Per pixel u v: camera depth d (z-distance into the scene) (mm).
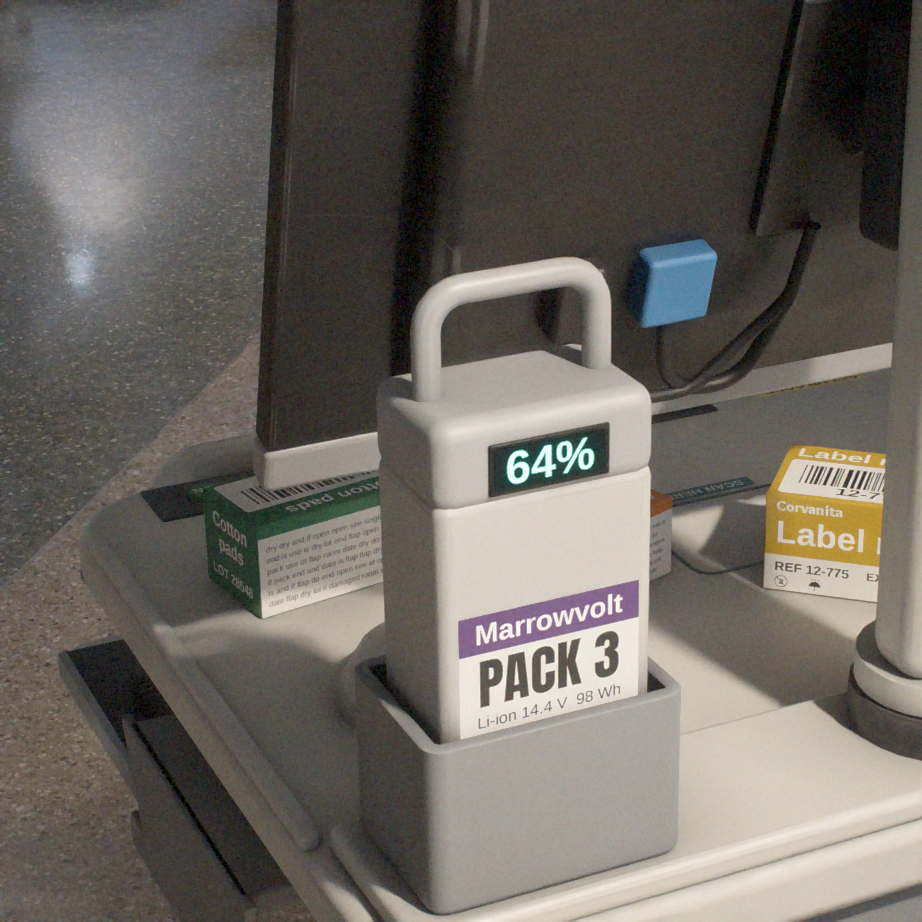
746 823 908
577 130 876
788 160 924
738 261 958
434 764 826
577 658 845
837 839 914
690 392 977
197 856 1116
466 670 826
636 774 866
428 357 800
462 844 842
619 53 862
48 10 7113
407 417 806
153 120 5877
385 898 868
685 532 1184
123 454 3885
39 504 3703
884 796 925
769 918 908
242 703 1028
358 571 1126
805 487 1107
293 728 1007
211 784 1150
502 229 891
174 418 4027
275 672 1054
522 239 899
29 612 3353
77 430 3986
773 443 1288
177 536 1190
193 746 1185
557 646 839
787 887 906
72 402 4106
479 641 824
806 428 1307
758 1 874
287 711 1021
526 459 802
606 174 896
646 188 909
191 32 6790
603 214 908
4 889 2696
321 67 839
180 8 7098
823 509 1095
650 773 868
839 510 1093
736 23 876
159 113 5940
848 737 968
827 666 1050
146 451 3895
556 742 844
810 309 1007
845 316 1025
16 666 3202
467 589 814
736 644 1071
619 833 873
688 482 1241
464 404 804
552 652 839
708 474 1251
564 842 863
